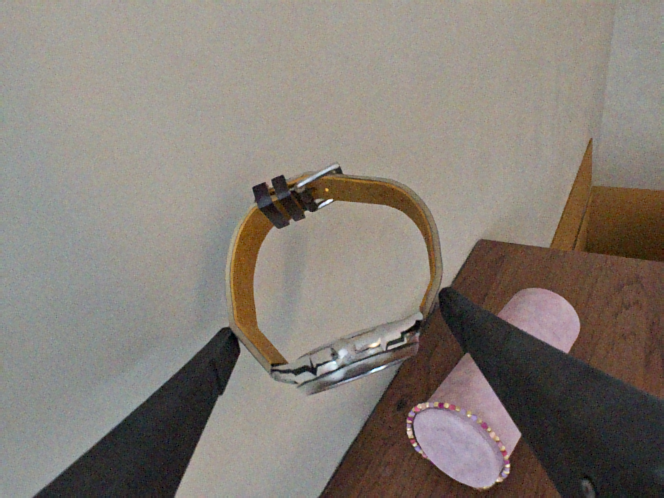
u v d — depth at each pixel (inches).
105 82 4.98
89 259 5.10
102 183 5.11
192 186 6.18
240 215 7.03
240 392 7.58
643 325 13.31
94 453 3.29
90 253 5.10
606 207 64.61
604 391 2.87
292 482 9.33
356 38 9.14
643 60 70.94
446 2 12.83
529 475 9.92
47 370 4.87
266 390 8.18
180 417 3.88
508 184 22.68
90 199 5.02
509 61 19.64
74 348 5.09
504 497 9.58
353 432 11.45
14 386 4.61
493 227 21.19
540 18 23.91
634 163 78.23
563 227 44.06
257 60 6.89
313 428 9.75
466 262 17.65
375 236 11.03
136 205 5.50
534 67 24.26
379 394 12.52
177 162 5.92
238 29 6.49
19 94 4.31
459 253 17.14
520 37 20.74
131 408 5.82
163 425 3.60
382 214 11.19
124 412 5.74
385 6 9.95
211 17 6.07
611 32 69.50
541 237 34.91
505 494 9.64
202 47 6.01
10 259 4.43
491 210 20.44
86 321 5.16
